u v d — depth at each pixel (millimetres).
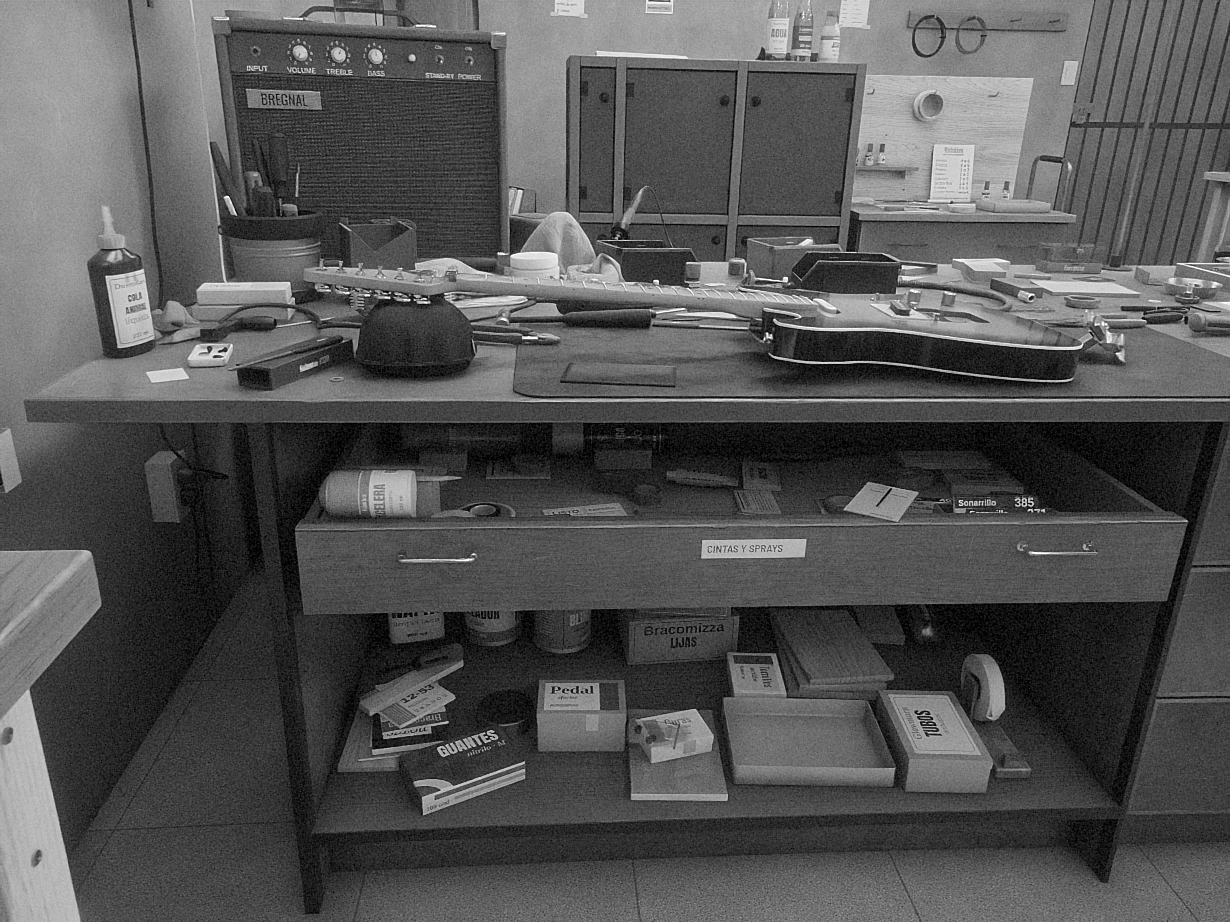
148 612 1702
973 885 1420
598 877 1412
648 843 1437
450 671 1591
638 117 2880
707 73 2850
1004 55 5076
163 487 1702
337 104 1675
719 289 1628
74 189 1447
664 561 1162
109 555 1552
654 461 1625
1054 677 1555
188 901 1357
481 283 1191
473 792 1358
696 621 1676
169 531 1796
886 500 1230
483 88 1741
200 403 1059
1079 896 1408
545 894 1380
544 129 5028
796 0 4899
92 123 1508
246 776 1602
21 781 445
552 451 1637
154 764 1626
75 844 1446
